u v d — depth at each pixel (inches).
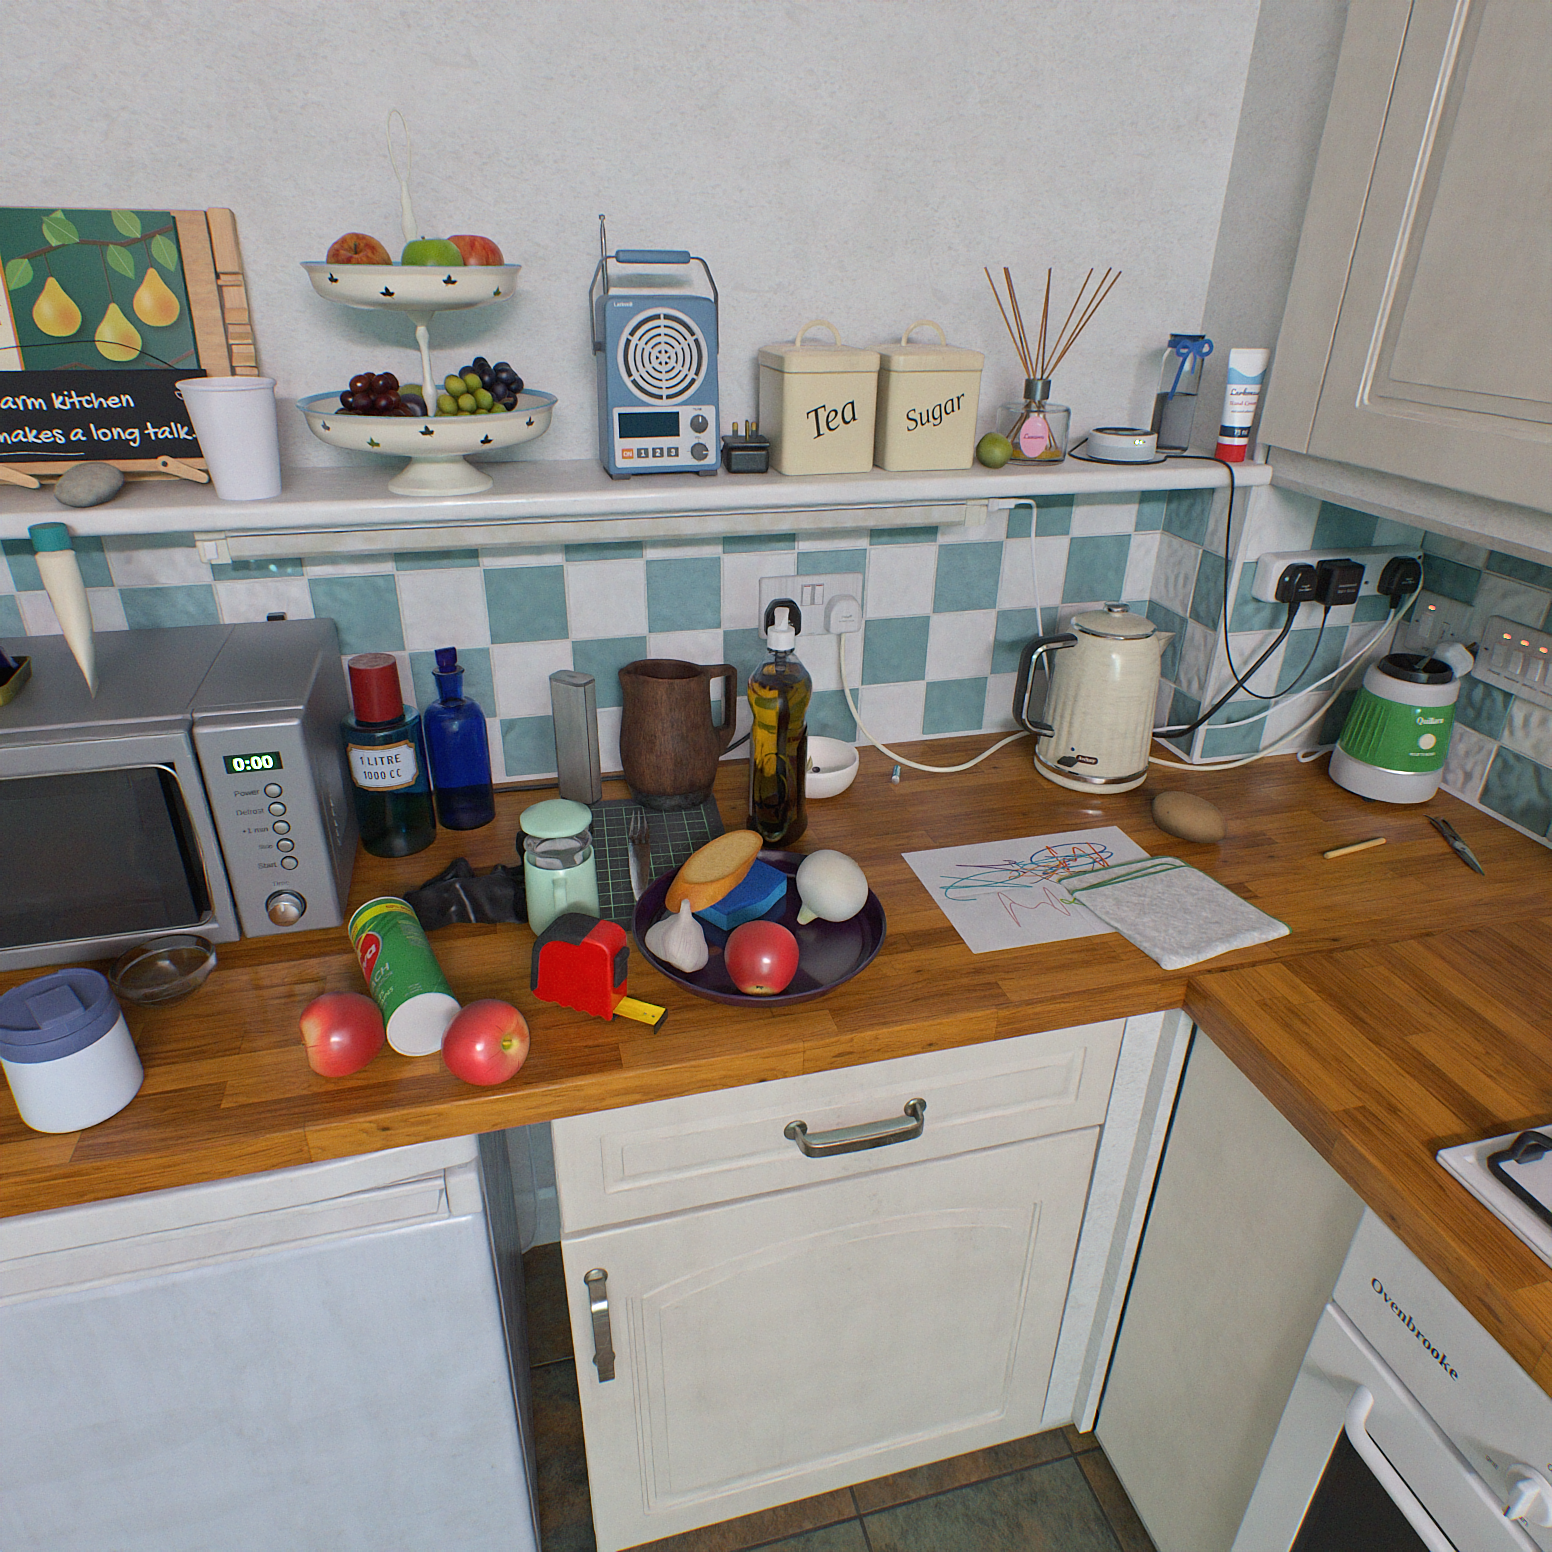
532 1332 66.38
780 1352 47.11
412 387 45.09
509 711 54.99
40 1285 35.59
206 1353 38.51
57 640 46.06
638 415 44.81
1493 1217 31.69
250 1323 38.43
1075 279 53.00
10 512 38.90
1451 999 41.04
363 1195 37.23
